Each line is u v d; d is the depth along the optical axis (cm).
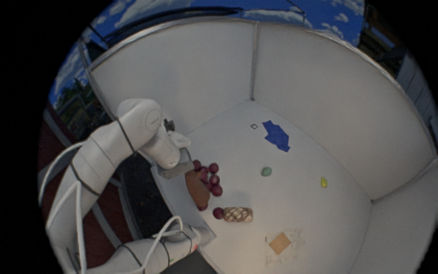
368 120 45.7
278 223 65.7
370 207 64.2
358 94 42.4
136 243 14.8
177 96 67.8
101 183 7.7
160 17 63.0
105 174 8.4
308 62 56.4
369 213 61.5
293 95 87.8
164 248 20.0
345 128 66.8
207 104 93.4
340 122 67.9
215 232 62.8
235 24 46.7
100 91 21.5
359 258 41.0
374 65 17.9
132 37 15.5
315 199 72.5
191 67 58.6
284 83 85.8
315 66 54.9
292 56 61.4
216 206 70.6
